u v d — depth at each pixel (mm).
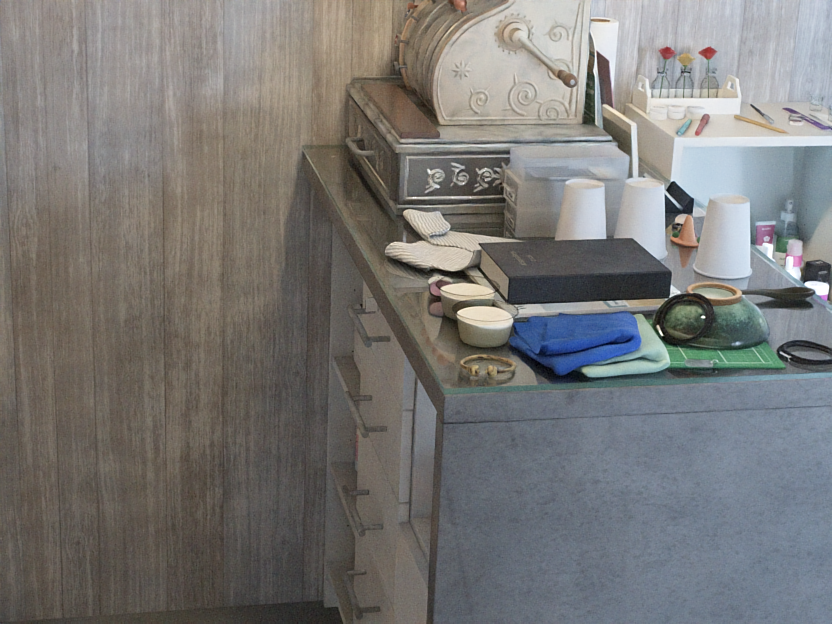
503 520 2158
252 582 3495
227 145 3171
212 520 3428
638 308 2378
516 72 2836
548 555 2190
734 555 2249
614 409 2137
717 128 3134
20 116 3073
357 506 2959
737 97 3252
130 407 3309
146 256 3211
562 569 2201
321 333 3339
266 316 3303
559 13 2816
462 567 2169
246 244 3244
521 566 2187
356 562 2988
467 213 2803
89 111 3096
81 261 3188
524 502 2155
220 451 3380
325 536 3470
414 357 2248
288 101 3166
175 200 3186
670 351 2225
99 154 3126
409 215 2725
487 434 2111
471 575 2176
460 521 2145
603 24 3098
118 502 3372
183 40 3087
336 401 3360
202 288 3256
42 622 3413
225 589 3488
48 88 3066
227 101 3142
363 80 3156
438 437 2120
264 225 3239
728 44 3310
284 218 3242
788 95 3373
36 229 3150
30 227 3146
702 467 2193
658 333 2285
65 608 3427
